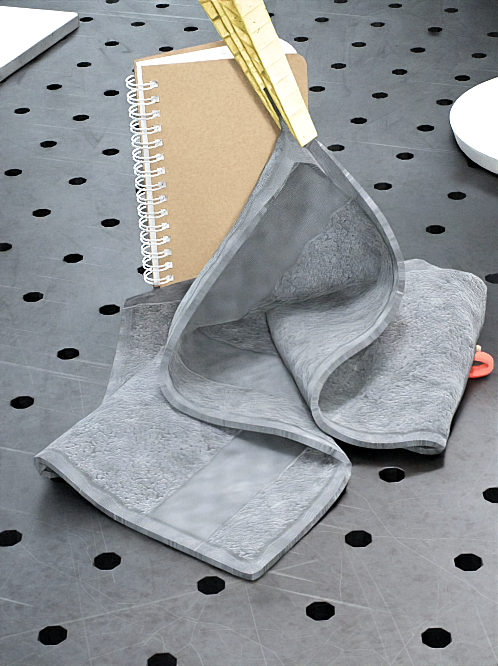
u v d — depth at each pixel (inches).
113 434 27.83
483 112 40.49
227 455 27.86
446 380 28.62
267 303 29.76
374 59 46.18
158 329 31.94
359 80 44.70
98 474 27.16
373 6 50.57
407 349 29.32
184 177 32.33
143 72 31.01
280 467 27.57
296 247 29.30
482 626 23.84
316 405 27.67
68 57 47.61
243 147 32.14
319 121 42.11
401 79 44.62
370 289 29.90
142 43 48.43
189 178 32.36
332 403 28.67
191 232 33.03
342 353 27.94
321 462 27.63
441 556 25.39
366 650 23.49
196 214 32.82
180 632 24.05
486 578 24.84
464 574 24.96
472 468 27.53
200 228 33.00
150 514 26.53
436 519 26.27
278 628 24.02
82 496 27.34
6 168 40.29
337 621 24.10
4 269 35.22
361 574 25.08
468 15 49.33
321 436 27.64
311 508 26.41
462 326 29.64
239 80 31.35
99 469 27.24
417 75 44.84
